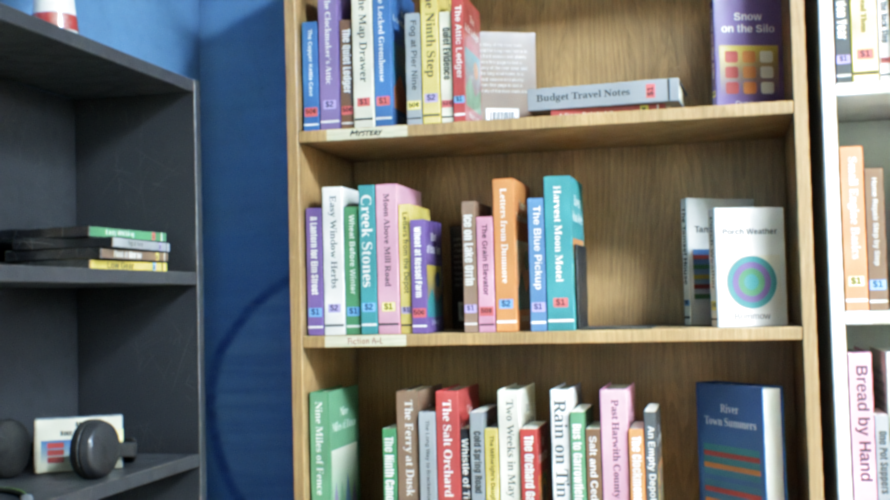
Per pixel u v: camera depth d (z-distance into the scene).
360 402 2.091
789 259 1.923
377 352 2.088
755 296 1.735
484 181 2.054
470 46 1.849
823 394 1.826
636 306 1.985
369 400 2.088
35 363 1.630
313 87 1.854
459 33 1.802
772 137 1.926
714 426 1.805
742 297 1.732
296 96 1.841
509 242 1.778
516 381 2.028
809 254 1.654
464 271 1.786
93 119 1.745
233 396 2.156
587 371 2.000
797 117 1.664
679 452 1.960
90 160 1.744
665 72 1.989
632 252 1.990
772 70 1.795
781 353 1.928
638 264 1.987
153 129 1.722
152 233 1.630
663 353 1.972
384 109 1.829
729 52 1.787
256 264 2.155
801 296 1.655
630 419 1.778
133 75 1.580
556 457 1.749
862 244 1.655
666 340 1.697
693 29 1.981
